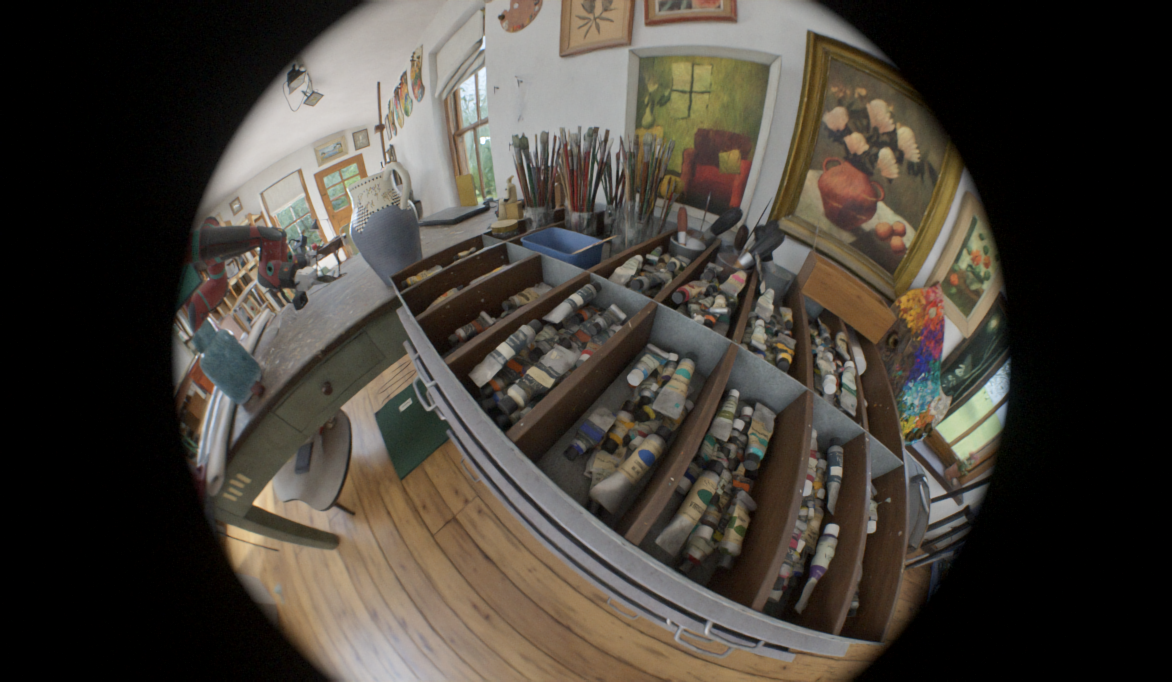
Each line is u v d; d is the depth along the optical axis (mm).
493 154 1094
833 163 275
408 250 457
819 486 185
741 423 267
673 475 170
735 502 201
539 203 539
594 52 418
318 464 470
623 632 441
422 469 827
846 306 338
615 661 349
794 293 451
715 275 400
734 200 567
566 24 320
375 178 293
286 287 311
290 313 449
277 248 242
